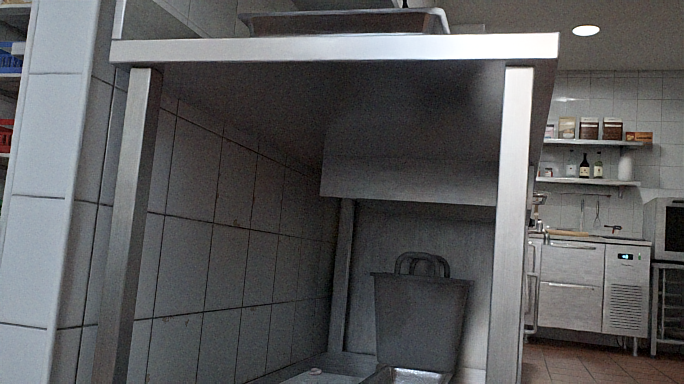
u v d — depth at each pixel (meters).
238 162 1.529
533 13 4.645
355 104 1.128
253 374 1.689
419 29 0.884
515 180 0.820
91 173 1.012
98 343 0.965
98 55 1.013
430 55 0.854
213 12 1.369
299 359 2.045
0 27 3.170
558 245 4.978
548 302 4.976
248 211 1.601
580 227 5.576
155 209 1.194
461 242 2.186
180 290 1.299
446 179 1.620
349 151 1.626
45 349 0.937
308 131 1.411
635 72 5.661
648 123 5.575
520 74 0.836
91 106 1.003
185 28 1.188
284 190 1.834
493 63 0.840
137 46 0.991
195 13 1.296
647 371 4.018
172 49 0.972
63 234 0.954
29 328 0.957
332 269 2.351
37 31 1.027
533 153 1.435
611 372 3.830
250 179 1.602
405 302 1.805
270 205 1.738
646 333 4.752
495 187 1.582
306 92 1.075
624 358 4.607
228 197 1.488
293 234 1.927
